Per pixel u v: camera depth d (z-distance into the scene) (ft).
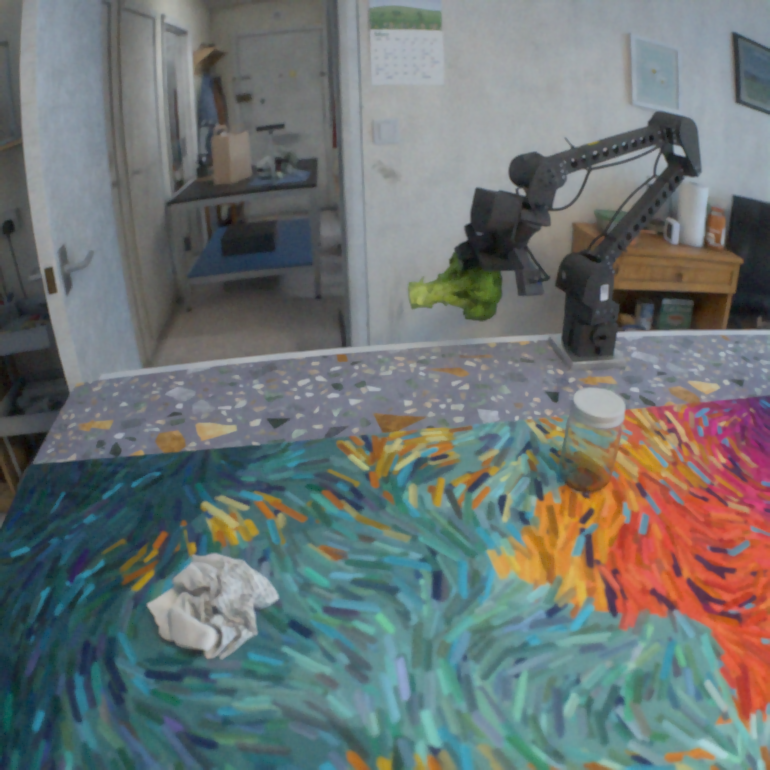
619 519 2.384
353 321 6.785
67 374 3.828
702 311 6.565
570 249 6.581
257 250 12.252
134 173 8.710
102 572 2.188
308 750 1.571
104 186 5.197
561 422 3.031
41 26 2.505
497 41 5.137
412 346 3.840
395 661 1.863
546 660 1.821
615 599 2.016
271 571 2.225
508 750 1.540
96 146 4.755
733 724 1.445
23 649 1.799
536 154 2.904
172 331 10.865
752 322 7.045
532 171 2.742
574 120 5.693
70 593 2.076
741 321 7.049
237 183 11.309
